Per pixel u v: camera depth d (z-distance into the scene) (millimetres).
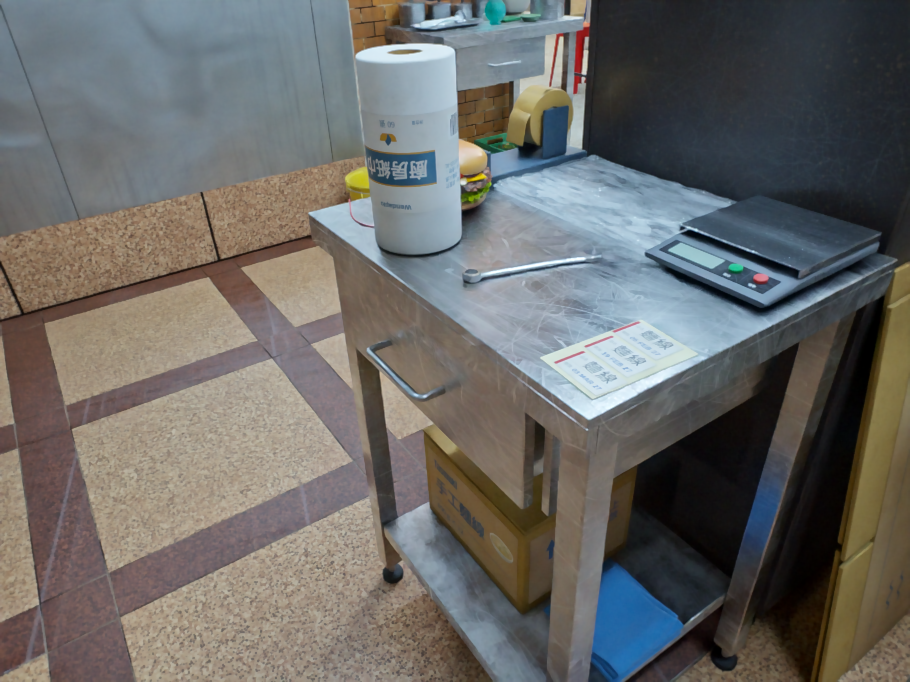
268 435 1759
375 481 1186
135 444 1749
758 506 966
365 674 1185
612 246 805
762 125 842
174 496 1582
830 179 793
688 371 586
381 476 1189
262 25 2412
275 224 2774
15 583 1384
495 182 989
